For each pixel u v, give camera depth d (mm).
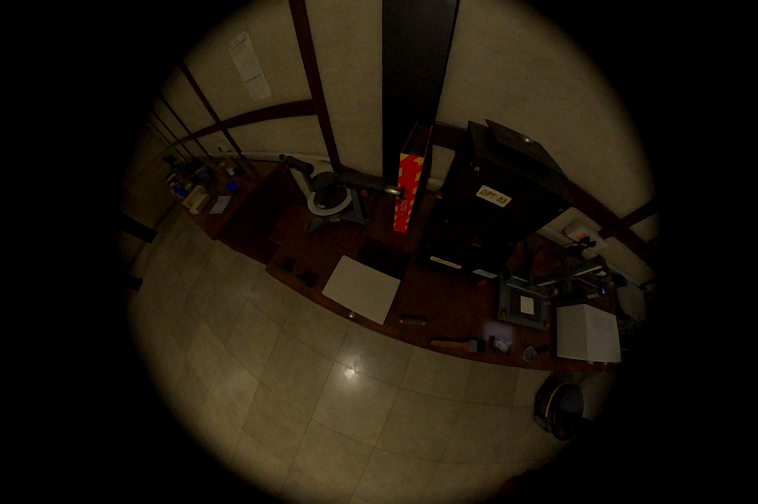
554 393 567
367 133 519
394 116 415
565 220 439
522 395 723
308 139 633
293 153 740
